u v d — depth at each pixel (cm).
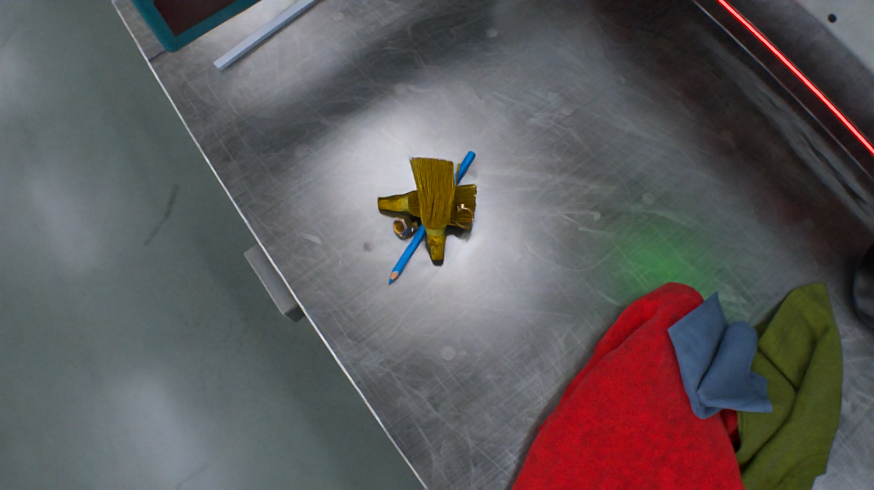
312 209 57.5
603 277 54.9
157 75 63.4
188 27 45.7
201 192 156.3
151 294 146.3
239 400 137.1
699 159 59.2
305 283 54.9
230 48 64.5
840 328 52.8
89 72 171.4
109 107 166.6
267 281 59.2
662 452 44.5
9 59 174.6
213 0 45.1
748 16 66.2
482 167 59.0
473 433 50.1
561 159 59.2
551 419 48.4
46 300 145.7
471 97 61.9
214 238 151.6
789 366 50.0
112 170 159.1
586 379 48.8
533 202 57.6
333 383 138.6
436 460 49.3
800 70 63.5
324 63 63.6
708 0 66.9
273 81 62.8
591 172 58.7
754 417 46.2
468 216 54.6
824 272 54.8
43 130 164.3
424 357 52.4
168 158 160.1
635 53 63.9
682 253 55.7
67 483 129.4
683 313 48.9
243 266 148.9
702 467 43.3
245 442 133.7
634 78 62.7
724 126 60.7
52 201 155.9
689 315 48.1
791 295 53.6
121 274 148.2
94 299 145.9
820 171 58.8
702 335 47.4
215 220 153.4
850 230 56.4
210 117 61.3
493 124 60.7
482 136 60.2
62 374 138.9
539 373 51.9
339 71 63.2
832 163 59.2
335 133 60.4
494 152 59.5
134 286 147.1
